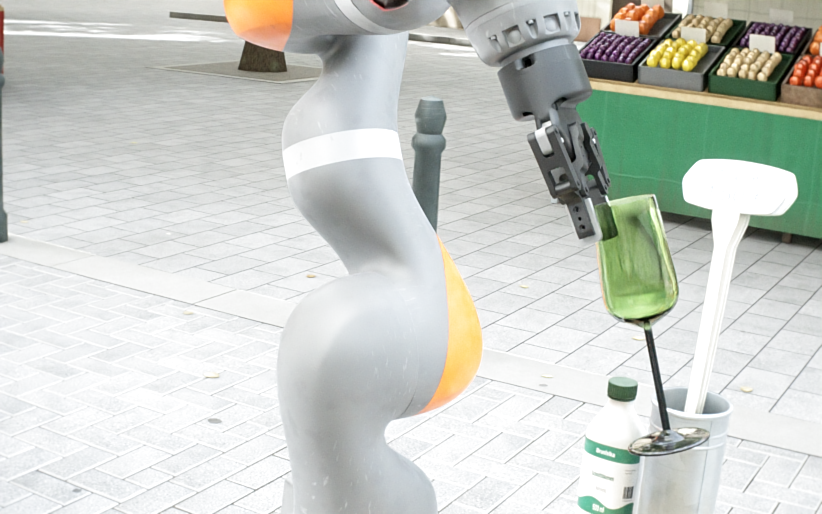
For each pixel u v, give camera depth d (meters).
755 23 7.204
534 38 1.032
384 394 1.308
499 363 4.370
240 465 3.363
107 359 4.131
